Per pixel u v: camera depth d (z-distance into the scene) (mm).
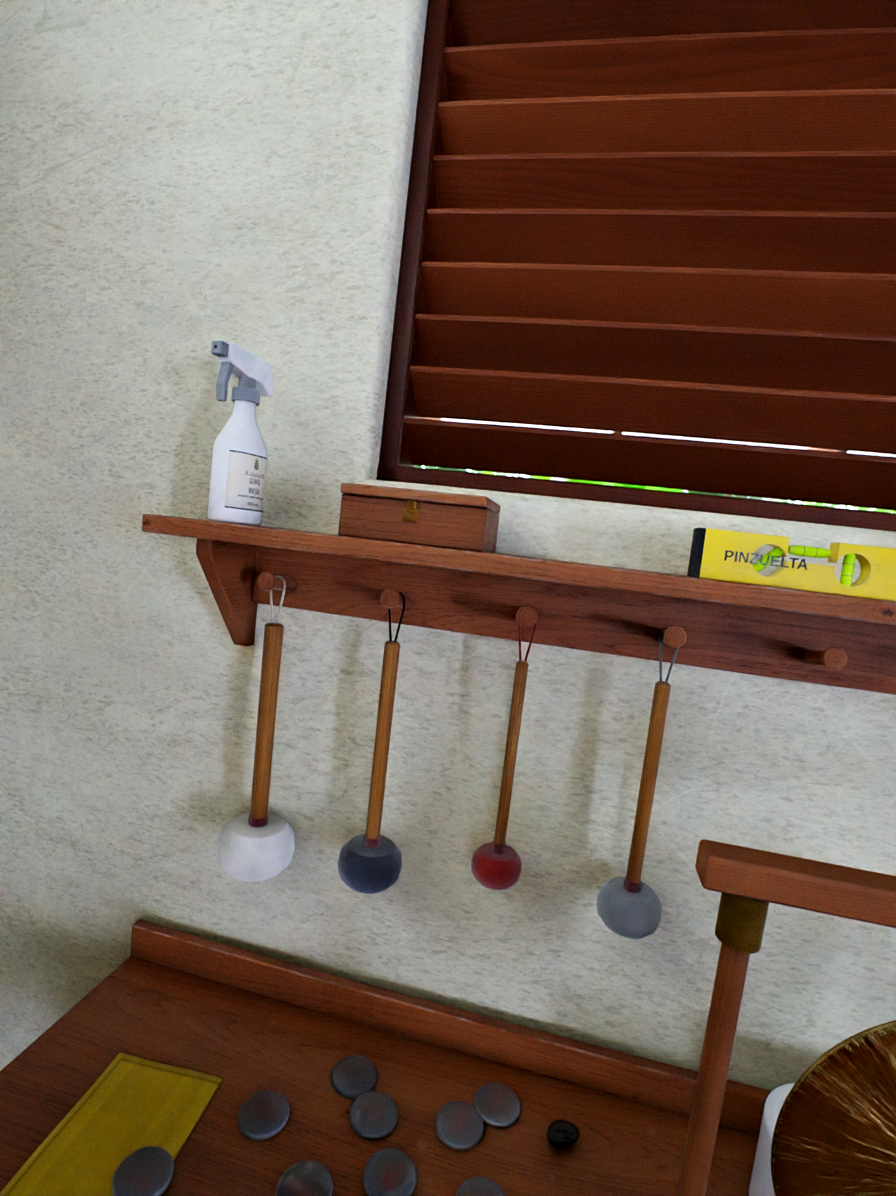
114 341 877
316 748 846
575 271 780
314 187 799
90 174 870
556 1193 624
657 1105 739
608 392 790
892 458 714
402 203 802
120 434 883
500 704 787
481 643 787
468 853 808
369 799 765
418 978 834
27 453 921
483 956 812
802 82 741
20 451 923
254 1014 814
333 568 805
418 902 827
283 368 823
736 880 419
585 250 809
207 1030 778
